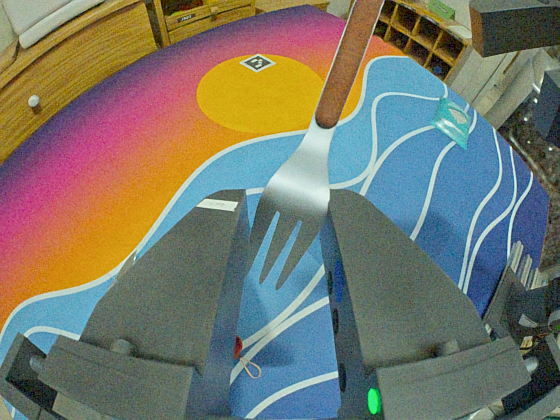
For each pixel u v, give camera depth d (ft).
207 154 1.343
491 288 1.109
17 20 0.733
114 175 1.254
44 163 1.263
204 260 0.215
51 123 1.425
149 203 1.198
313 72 1.731
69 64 1.389
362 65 1.850
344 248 0.225
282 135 1.431
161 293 0.183
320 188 0.294
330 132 0.314
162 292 0.184
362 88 1.698
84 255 1.048
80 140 1.354
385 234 0.240
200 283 0.193
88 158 1.294
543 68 1.348
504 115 2.016
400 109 1.640
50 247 1.037
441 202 1.325
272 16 2.183
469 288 1.108
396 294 0.178
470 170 1.465
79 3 1.083
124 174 1.260
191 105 1.503
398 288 0.183
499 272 1.153
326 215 0.300
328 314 1.038
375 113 1.586
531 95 1.588
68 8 1.042
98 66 1.636
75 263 1.024
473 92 3.152
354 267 0.205
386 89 1.730
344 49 0.283
